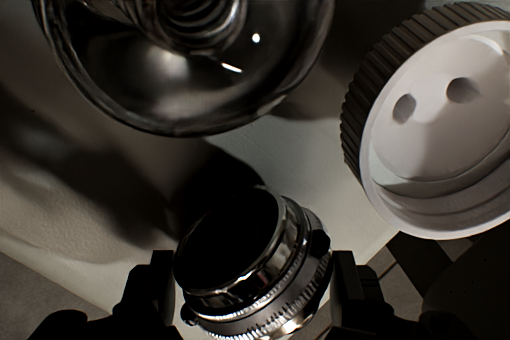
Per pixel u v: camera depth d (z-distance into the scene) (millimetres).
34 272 1161
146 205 288
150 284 257
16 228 280
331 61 281
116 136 273
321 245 262
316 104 287
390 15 278
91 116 267
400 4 277
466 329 232
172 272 278
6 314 1182
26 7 246
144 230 293
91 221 286
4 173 269
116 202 285
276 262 257
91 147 273
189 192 290
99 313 1223
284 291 257
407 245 670
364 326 233
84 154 273
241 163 290
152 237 295
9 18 246
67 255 290
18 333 1203
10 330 1197
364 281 269
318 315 1336
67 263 291
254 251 263
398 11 278
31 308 1188
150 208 289
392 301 1364
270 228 264
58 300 1194
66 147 270
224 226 280
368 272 275
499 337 540
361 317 237
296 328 283
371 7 275
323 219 311
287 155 294
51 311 1200
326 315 1341
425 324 234
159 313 250
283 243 258
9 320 1188
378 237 323
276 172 296
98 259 294
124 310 240
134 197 286
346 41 278
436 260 641
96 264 294
